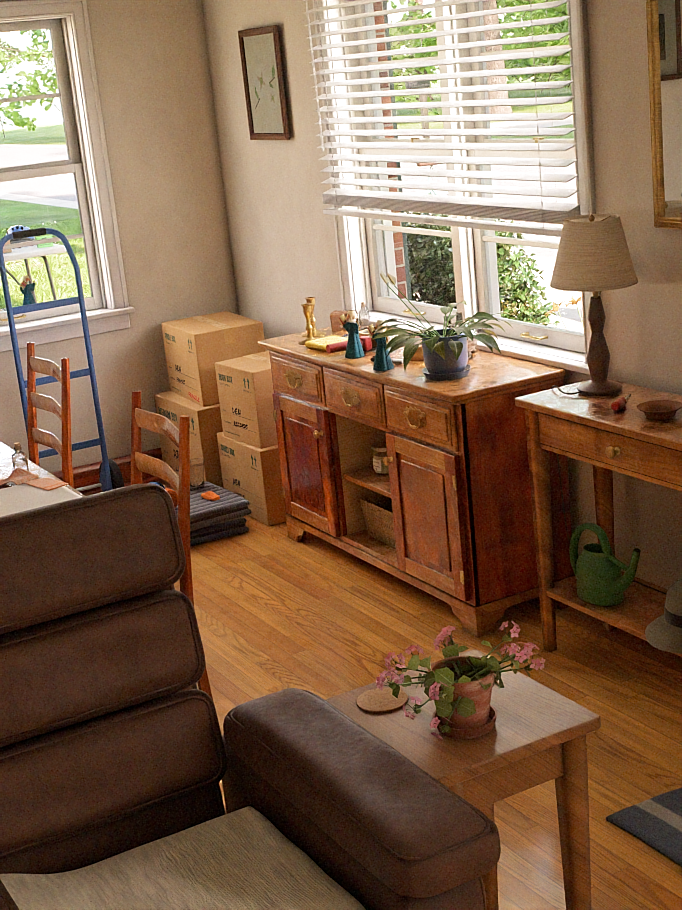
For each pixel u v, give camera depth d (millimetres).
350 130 5105
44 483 3600
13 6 5637
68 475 4446
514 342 4628
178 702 2549
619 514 4271
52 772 2406
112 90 5918
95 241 6062
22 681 2384
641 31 3736
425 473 4362
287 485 5276
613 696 3859
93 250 6087
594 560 3952
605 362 3931
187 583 3571
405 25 4572
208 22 6022
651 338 3968
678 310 3846
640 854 3111
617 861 3093
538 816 3303
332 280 5550
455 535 4279
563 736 2480
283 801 2462
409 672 2774
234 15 5794
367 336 4812
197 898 2269
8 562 2363
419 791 2216
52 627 2438
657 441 3487
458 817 2137
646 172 3838
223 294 6352
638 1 3722
